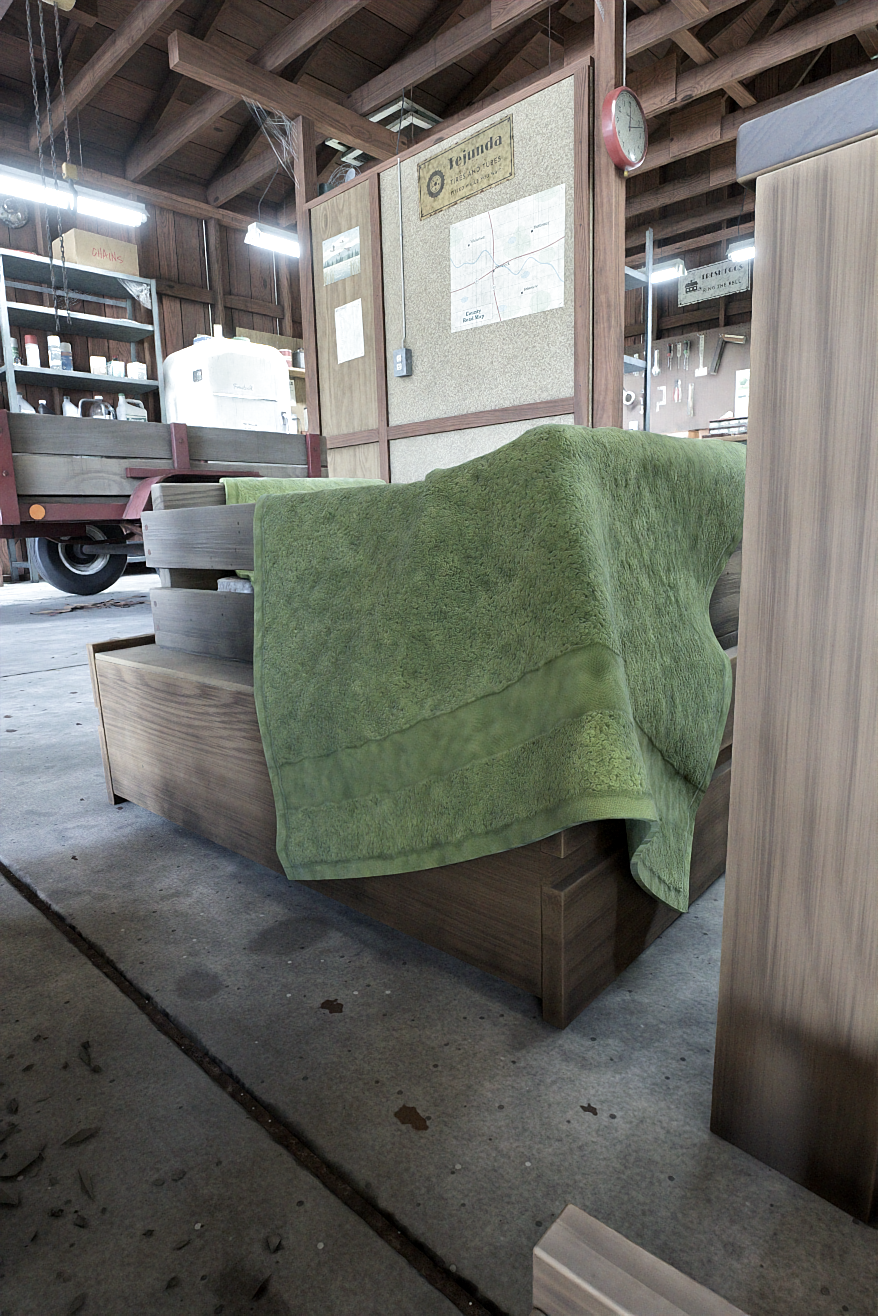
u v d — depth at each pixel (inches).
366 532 17.61
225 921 19.28
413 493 16.64
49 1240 10.45
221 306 212.80
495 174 121.51
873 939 9.73
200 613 24.47
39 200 156.53
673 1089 13.08
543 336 120.26
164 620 26.30
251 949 17.95
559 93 111.35
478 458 15.47
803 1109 10.82
